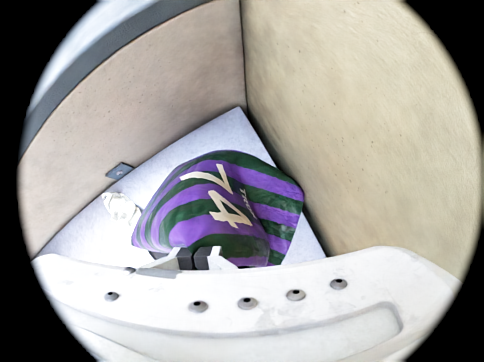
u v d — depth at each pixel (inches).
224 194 8.01
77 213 12.82
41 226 9.69
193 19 5.48
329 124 5.90
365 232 6.97
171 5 4.39
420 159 3.02
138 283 2.62
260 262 6.69
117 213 12.26
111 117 7.57
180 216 5.75
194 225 5.44
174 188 7.49
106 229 12.33
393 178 4.16
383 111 3.46
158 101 8.79
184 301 2.31
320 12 3.19
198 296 2.44
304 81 5.79
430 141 2.57
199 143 12.97
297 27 4.27
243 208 8.75
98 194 12.86
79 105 5.58
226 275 2.97
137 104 8.03
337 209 8.79
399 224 4.59
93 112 6.49
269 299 2.33
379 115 3.65
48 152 5.93
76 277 2.40
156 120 10.07
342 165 6.46
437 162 2.58
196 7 5.06
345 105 4.63
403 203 4.12
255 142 12.93
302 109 7.06
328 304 2.06
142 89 7.39
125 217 12.02
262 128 14.25
